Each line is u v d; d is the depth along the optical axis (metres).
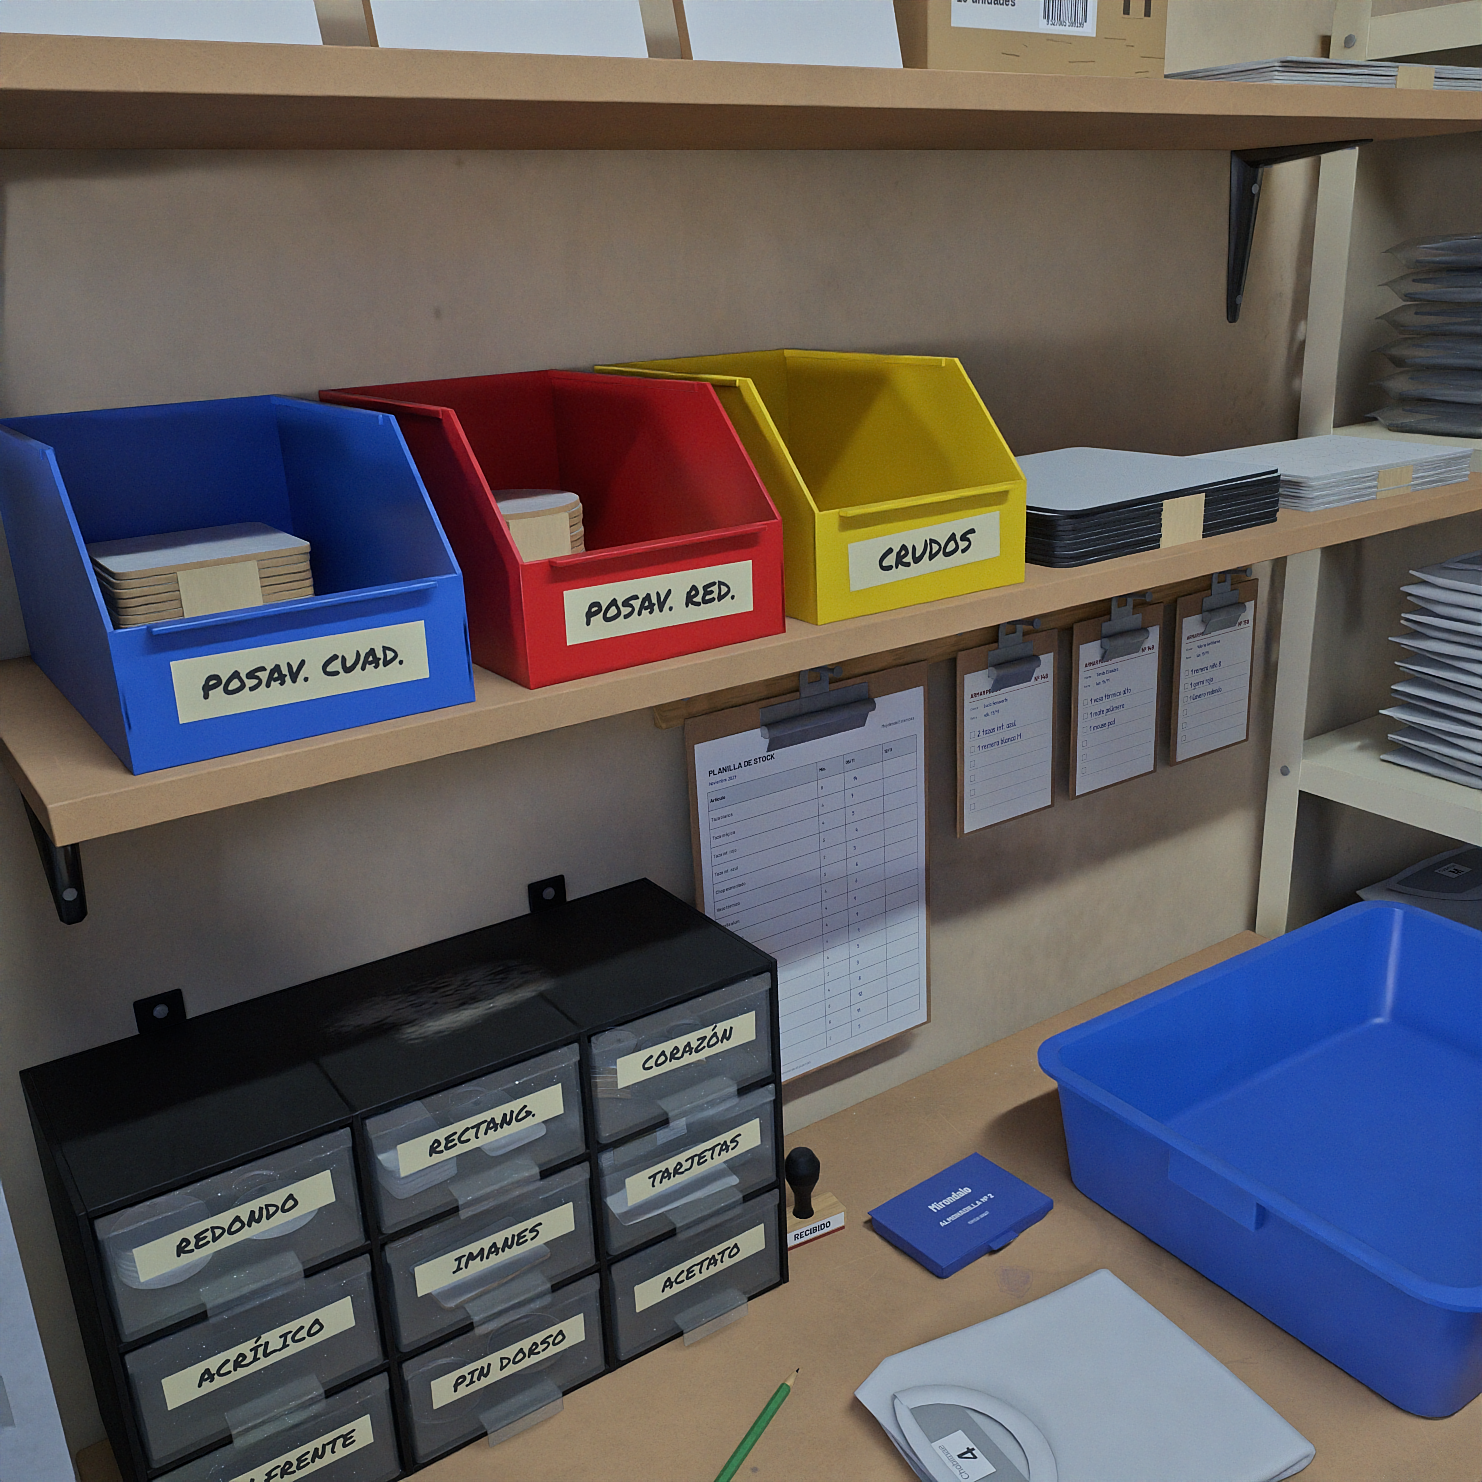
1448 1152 1.101
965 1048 1.302
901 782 1.134
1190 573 0.906
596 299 0.912
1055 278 1.130
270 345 0.806
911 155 1.022
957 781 1.173
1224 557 0.921
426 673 0.640
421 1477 0.851
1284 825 1.427
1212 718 1.343
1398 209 1.354
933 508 0.786
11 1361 0.432
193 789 0.581
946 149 1.026
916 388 0.878
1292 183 1.260
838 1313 0.968
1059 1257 1.012
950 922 1.248
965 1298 0.976
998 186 1.074
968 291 1.083
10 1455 0.440
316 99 0.552
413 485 0.655
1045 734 1.217
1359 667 1.511
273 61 0.531
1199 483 0.927
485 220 0.858
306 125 0.652
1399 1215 1.033
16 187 0.717
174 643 0.575
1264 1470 0.805
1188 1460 0.812
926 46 0.758
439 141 0.771
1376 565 1.482
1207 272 1.227
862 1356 0.929
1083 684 1.229
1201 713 1.332
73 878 0.809
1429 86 0.950
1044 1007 1.352
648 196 0.914
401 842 0.929
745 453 0.743
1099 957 1.381
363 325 0.832
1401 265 1.379
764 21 0.702
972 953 1.275
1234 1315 0.951
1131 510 0.888
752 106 0.652
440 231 0.844
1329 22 1.235
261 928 0.889
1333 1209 1.043
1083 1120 1.041
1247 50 1.187
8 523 0.722
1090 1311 0.928
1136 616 1.246
